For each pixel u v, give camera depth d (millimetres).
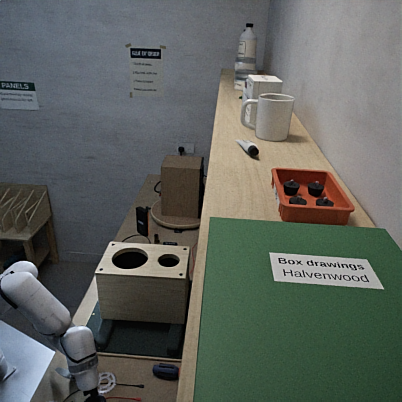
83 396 980
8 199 2551
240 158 694
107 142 2361
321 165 676
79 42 2076
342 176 623
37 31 2063
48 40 2083
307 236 393
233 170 636
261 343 260
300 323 278
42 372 1142
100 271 1078
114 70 2137
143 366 1071
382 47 498
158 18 1986
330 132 707
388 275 336
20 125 2348
